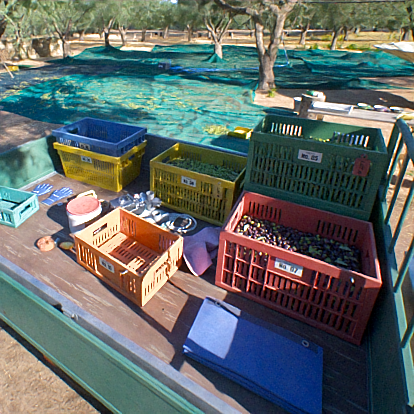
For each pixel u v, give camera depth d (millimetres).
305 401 867
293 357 980
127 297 1250
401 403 686
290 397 877
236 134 4727
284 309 1168
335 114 3313
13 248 1556
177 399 936
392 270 996
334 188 1314
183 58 15689
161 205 1906
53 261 1466
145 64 13350
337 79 9417
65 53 14729
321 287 1068
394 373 766
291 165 1382
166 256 1278
